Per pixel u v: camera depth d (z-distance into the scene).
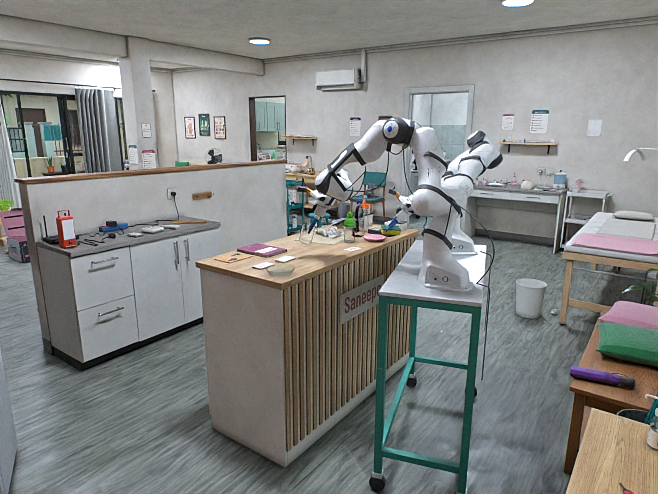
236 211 4.397
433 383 2.873
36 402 2.653
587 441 1.497
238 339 2.169
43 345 3.345
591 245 3.517
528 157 6.279
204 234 3.579
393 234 2.529
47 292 3.062
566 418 2.532
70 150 8.683
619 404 1.922
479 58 6.401
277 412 2.107
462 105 9.783
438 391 2.785
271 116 10.009
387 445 2.308
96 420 2.493
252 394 2.187
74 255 2.783
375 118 7.506
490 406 2.637
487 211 6.741
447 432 2.410
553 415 2.558
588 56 5.663
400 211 2.472
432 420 2.508
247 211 4.513
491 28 5.865
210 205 4.134
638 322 2.500
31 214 2.972
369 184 7.480
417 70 6.946
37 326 3.663
